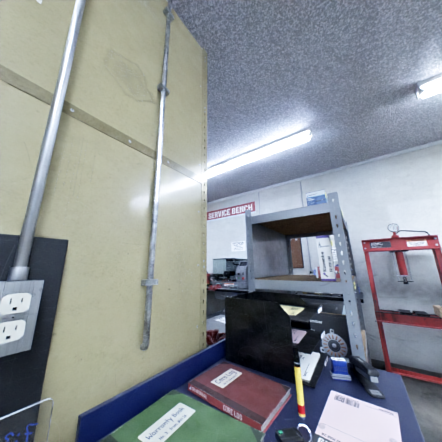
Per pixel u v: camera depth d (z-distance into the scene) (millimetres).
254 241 1143
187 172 787
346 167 2992
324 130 2230
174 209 702
